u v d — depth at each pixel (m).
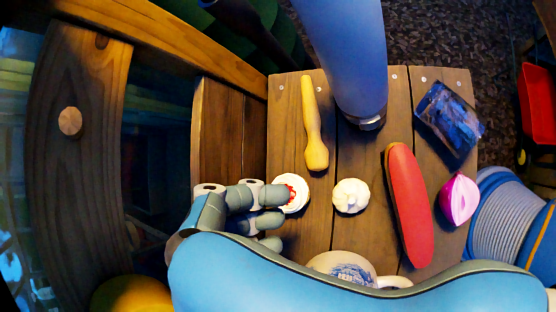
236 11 0.257
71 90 0.096
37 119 0.071
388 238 0.291
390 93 0.298
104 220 0.122
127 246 0.139
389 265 0.285
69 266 0.082
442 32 0.855
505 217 0.420
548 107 0.332
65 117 0.059
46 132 0.079
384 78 0.203
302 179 0.324
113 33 0.119
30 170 0.066
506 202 0.455
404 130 0.288
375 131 0.308
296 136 0.364
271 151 0.383
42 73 0.069
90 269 0.099
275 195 0.182
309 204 0.351
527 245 0.228
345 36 0.147
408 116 0.285
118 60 0.131
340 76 0.199
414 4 0.917
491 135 0.738
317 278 0.055
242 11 0.263
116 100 0.135
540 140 0.366
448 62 0.857
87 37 0.098
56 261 0.072
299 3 0.134
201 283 0.057
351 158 0.324
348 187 0.288
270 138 0.384
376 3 0.124
